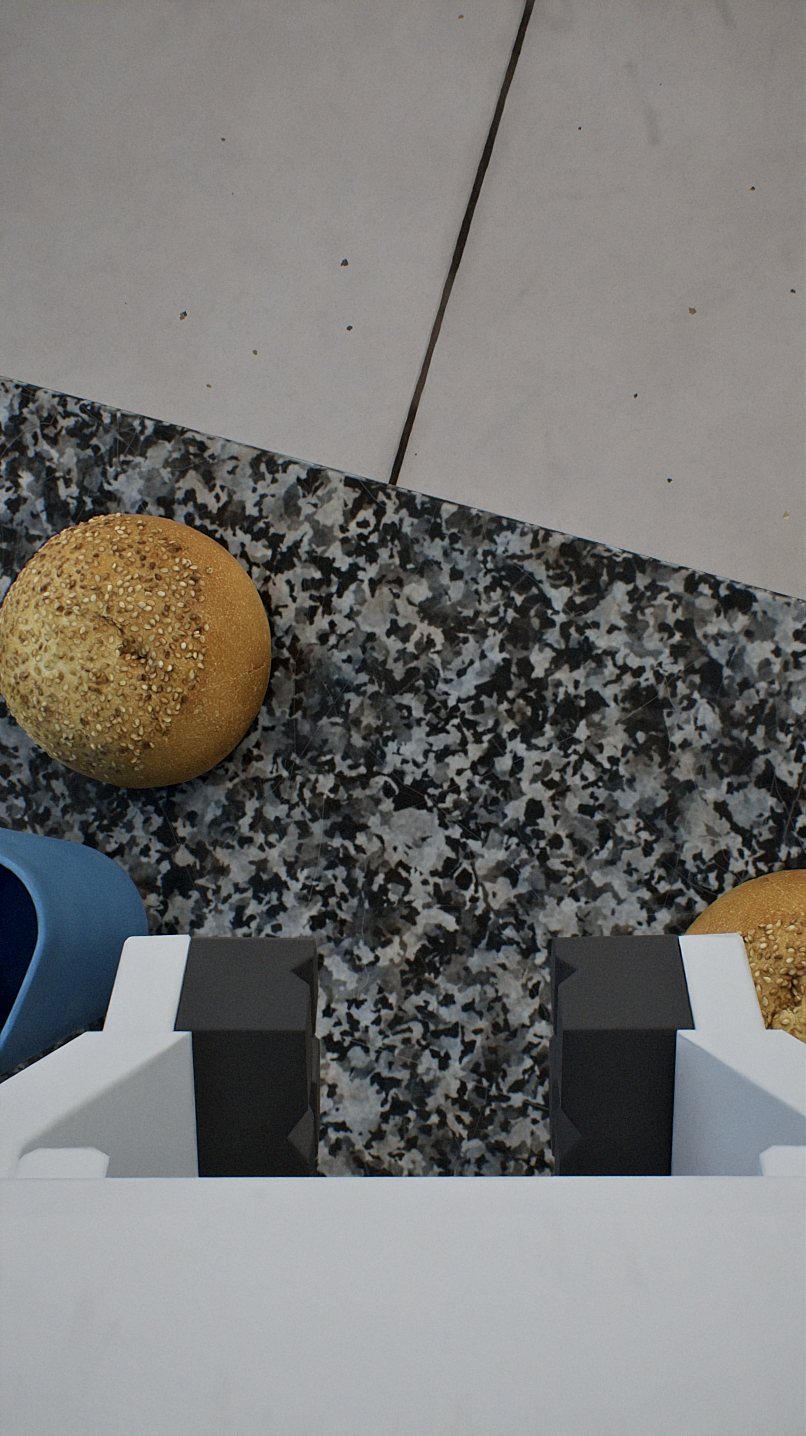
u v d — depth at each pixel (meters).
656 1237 0.135
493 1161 0.646
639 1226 0.136
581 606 0.644
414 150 1.650
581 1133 0.178
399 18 1.656
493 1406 0.122
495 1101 0.646
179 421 1.687
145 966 0.183
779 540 1.581
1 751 0.684
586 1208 0.138
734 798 0.633
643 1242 0.135
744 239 1.593
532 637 0.647
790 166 1.587
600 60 1.620
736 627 0.634
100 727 0.642
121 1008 0.177
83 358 1.706
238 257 1.680
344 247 1.661
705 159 1.601
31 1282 0.131
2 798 0.684
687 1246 0.134
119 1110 0.167
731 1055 0.170
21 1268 0.133
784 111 1.589
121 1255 0.134
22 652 0.647
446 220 1.643
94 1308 0.129
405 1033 0.653
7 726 0.684
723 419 1.593
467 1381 0.124
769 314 1.587
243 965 0.183
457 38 1.645
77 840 0.678
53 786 0.680
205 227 1.686
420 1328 0.128
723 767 0.634
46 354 1.713
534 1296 0.130
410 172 1.651
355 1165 0.655
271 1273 0.132
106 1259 0.133
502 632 0.649
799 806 0.628
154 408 1.692
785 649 0.630
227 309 1.680
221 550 0.653
